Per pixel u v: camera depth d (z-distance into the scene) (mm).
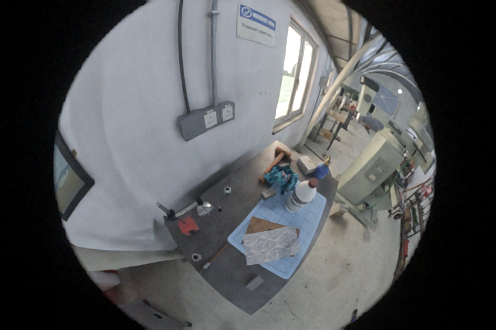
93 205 162
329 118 3869
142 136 291
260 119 782
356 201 1154
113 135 194
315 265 819
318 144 2362
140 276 517
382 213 1061
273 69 543
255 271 297
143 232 472
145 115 262
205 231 395
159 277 615
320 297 485
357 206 1188
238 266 310
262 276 282
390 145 523
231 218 441
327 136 2158
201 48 239
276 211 464
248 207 478
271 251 347
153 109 274
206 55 273
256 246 362
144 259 311
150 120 287
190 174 588
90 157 134
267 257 332
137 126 258
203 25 165
